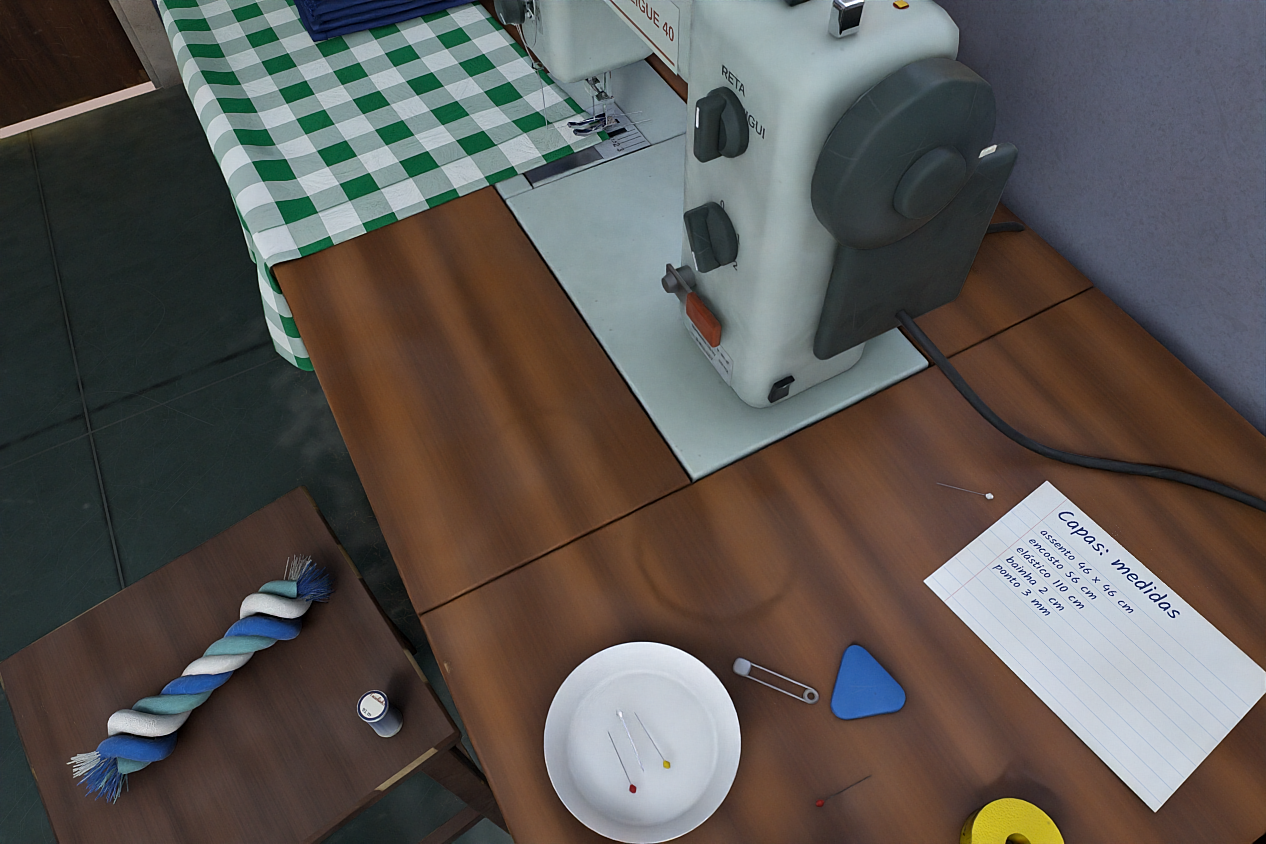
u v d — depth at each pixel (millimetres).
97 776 665
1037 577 472
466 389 552
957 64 345
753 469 515
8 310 1623
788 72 347
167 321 1599
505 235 630
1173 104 531
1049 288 592
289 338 679
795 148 368
